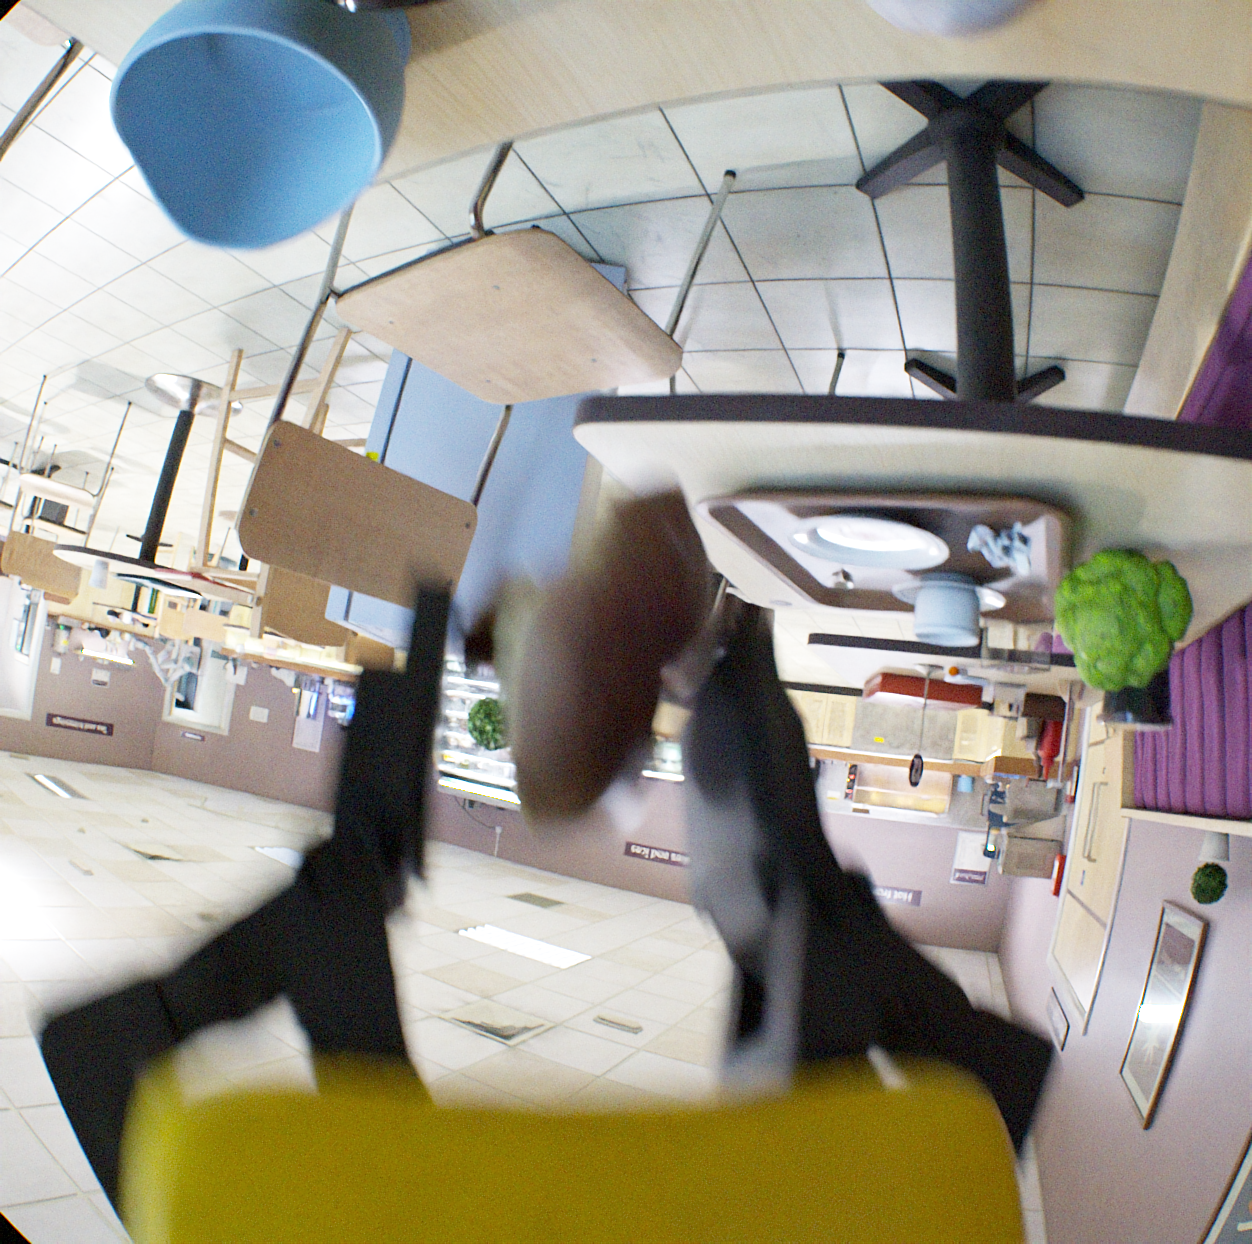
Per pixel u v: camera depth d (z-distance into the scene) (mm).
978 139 877
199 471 3755
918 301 1505
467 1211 53
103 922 4108
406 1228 50
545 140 1194
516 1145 59
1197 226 806
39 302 1807
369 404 2589
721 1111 67
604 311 986
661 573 106
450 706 10879
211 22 154
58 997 63
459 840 11139
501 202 1396
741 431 589
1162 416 1166
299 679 11483
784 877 100
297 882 78
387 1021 70
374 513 1179
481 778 10453
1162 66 167
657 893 9874
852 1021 83
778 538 846
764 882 99
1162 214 988
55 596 5423
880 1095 71
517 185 1336
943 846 8635
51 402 2771
